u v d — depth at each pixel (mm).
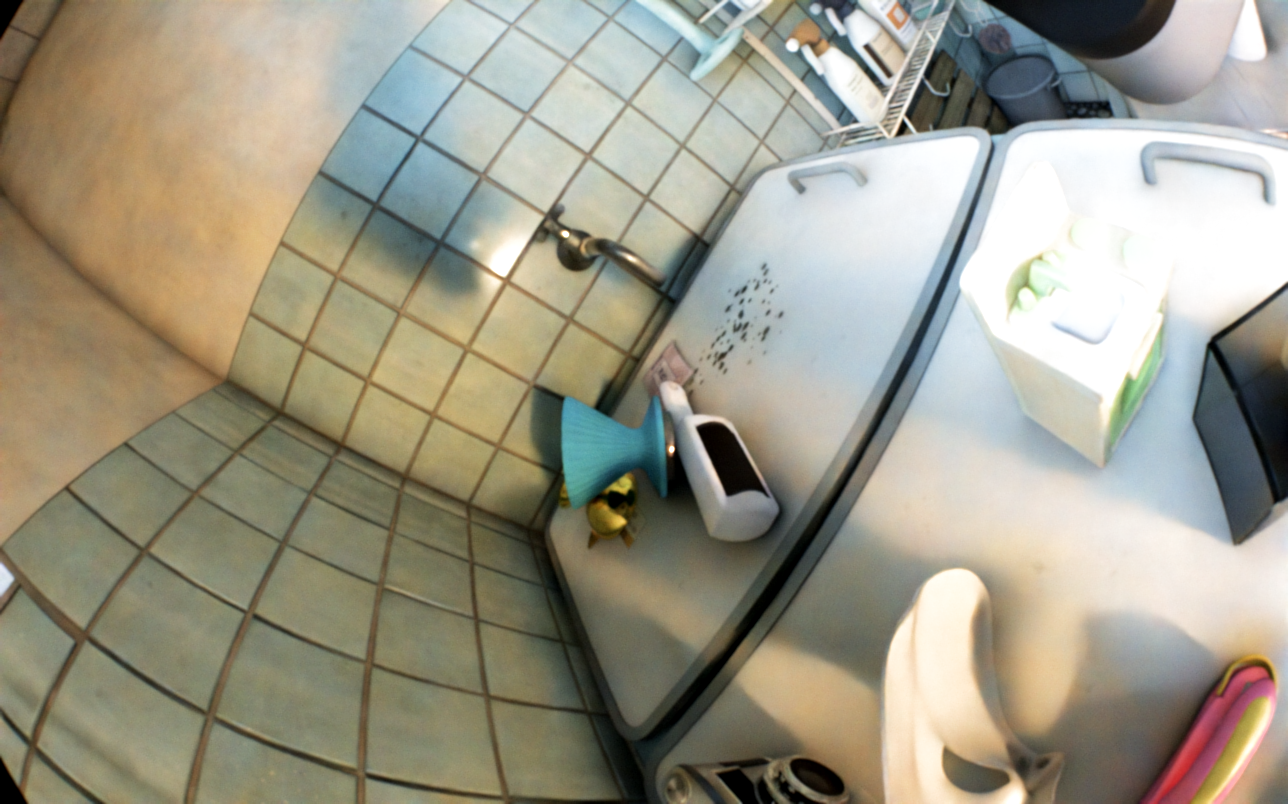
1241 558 73
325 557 352
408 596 392
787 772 177
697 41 531
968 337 275
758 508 321
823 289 430
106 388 238
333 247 489
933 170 363
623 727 355
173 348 401
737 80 640
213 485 302
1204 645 75
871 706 213
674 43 584
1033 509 193
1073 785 95
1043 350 147
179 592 185
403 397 585
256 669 193
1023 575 182
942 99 779
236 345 457
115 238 305
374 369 558
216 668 166
